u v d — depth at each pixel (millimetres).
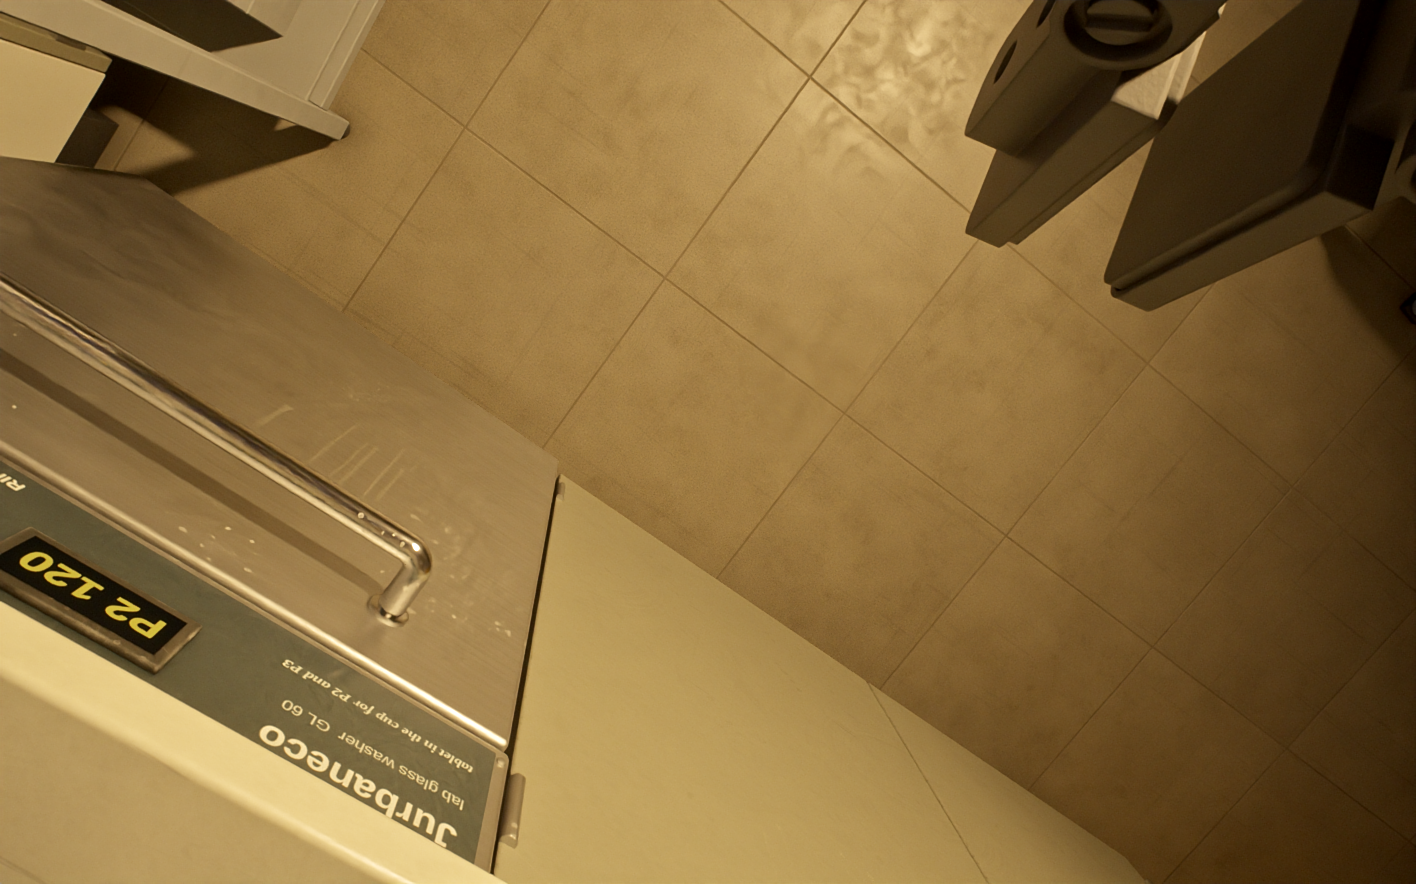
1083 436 1270
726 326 1190
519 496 857
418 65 1083
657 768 587
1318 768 1439
